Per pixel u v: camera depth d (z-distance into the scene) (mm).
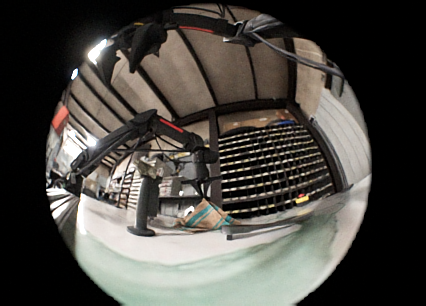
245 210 882
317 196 600
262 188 1015
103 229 61
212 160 404
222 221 253
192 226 282
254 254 71
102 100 1409
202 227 271
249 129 1348
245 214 1105
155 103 2398
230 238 147
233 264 59
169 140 2970
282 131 1147
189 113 2864
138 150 252
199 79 1789
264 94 1884
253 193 1194
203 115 2475
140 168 187
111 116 2284
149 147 3319
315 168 725
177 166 1944
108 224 91
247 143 1322
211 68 1478
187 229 248
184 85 1935
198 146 374
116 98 1614
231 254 84
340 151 450
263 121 1691
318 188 596
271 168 1064
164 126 328
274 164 970
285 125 1154
